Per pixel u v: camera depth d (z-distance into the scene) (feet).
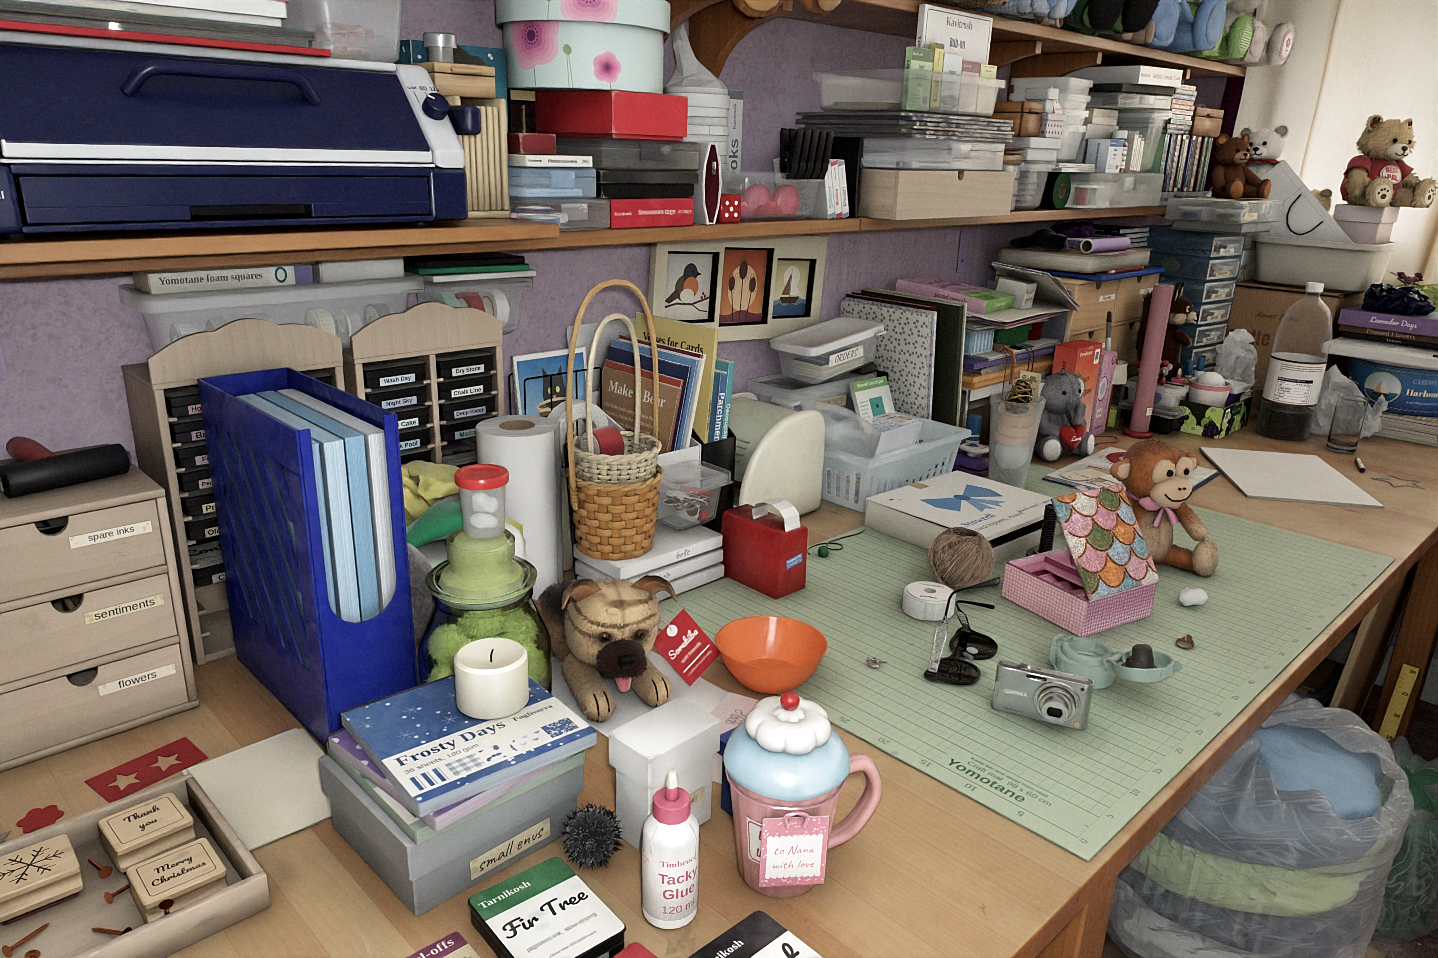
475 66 3.438
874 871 2.633
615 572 3.971
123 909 2.401
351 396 3.100
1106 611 3.956
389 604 3.059
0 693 2.864
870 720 3.312
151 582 3.084
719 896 2.527
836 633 3.899
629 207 3.941
